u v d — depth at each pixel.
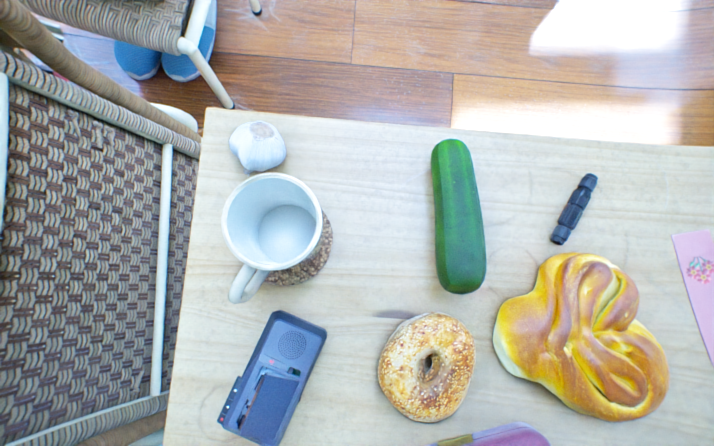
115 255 0.604
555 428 0.413
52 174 0.530
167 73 1.068
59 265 0.536
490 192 0.439
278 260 0.409
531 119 1.108
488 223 0.435
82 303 0.558
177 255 0.717
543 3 1.150
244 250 0.347
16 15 0.459
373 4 1.130
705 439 0.417
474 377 0.416
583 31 1.144
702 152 0.453
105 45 1.088
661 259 0.437
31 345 0.504
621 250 0.437
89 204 0.575
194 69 1.060
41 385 0.515
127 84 1.078
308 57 1.105
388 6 1.131
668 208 0.444
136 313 0.633
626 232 0.439
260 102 1.085
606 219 0.440
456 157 0.398
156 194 0.681
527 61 1.127
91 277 0.568
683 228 0.442
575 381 0.375
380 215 0.432
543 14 1.146
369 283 0.423
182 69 1.049
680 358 0.426
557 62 1.130
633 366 0.373
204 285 0.416
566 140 0.449
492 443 0.376
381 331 0.417
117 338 0.602
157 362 0.646
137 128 0.631
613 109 1.120
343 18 1.122
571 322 0.378
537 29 1.140
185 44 0.801
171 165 0.690
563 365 0.375
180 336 0.410
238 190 0.331
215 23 1.100
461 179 0.396
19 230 0.496
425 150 0.442
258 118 0.439
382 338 0.417
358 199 0.433
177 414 0.401
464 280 0.371
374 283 0.423
